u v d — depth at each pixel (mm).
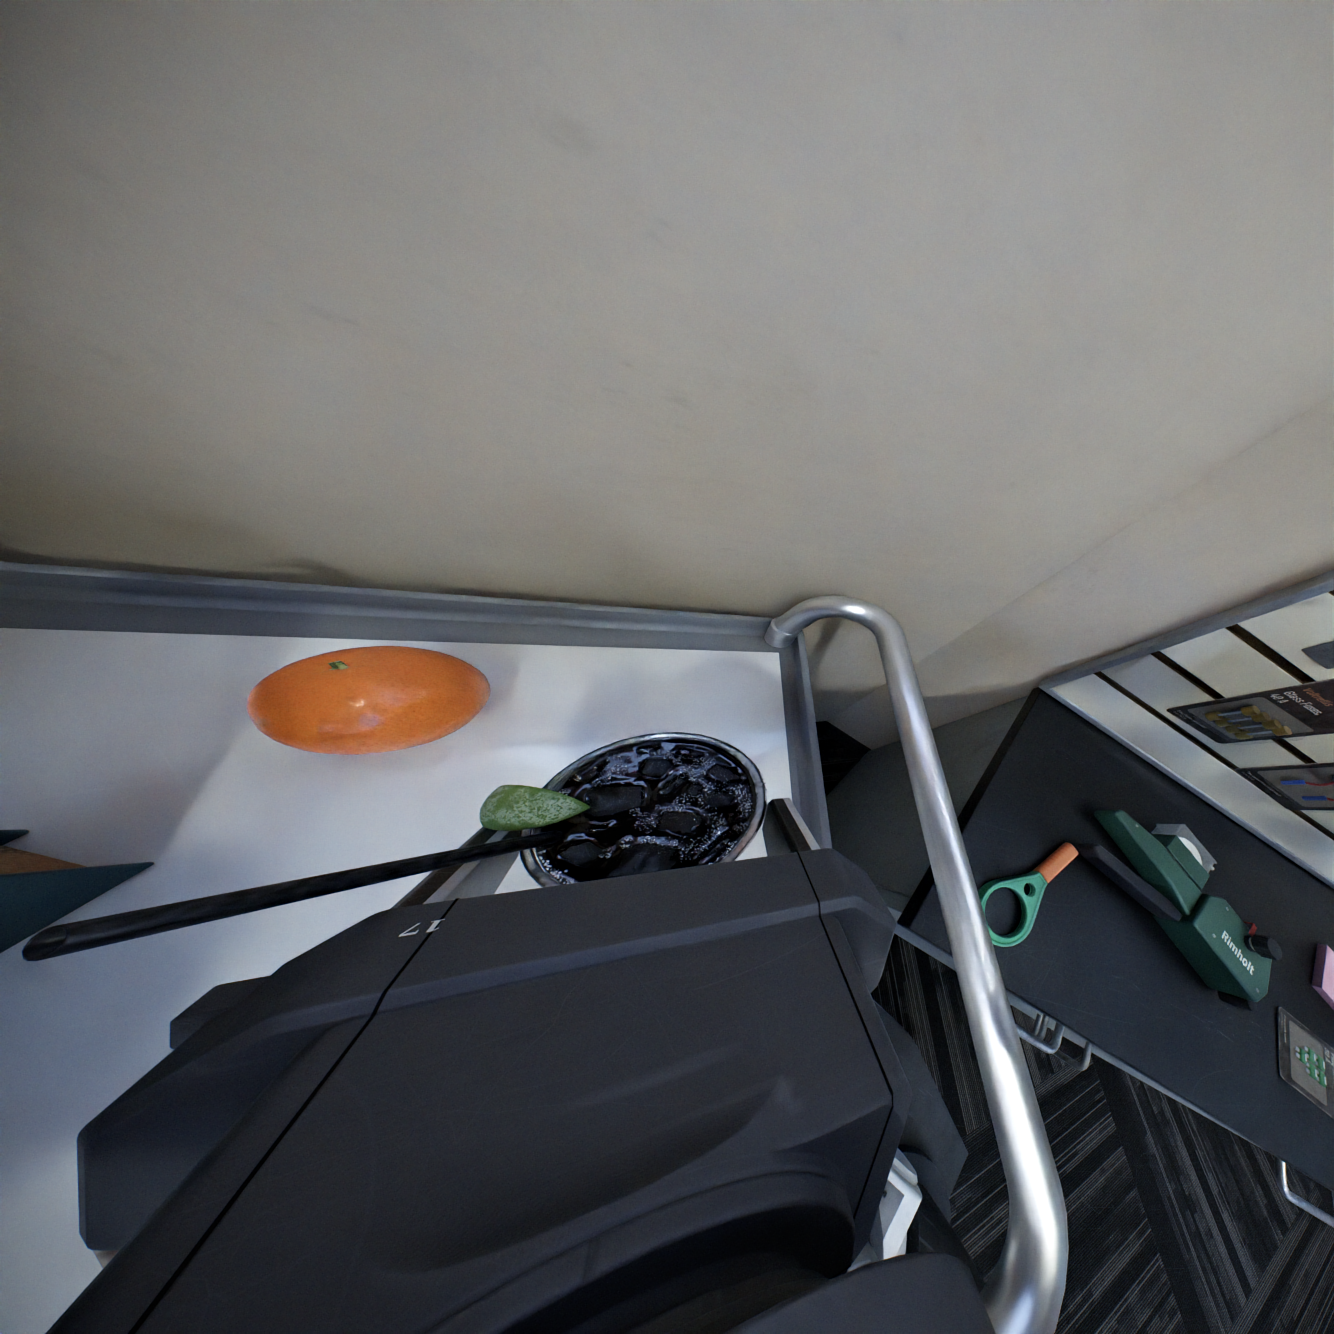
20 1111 123
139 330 145
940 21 108
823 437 229
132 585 186
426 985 63
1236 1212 951
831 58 111
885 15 106
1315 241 170
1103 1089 974
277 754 184
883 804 650
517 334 162
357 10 96
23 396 158
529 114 113
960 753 602
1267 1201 994
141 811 160
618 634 283
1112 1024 351
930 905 340
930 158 132
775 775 274
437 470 214
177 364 155
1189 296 184
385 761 197
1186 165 142
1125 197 148
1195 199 151
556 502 246
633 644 284
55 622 179
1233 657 396
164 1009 141
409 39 100
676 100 114
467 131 114
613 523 270
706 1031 64
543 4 98
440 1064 55
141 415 170
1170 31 115
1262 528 320
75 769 159
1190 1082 352
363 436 192
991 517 323
